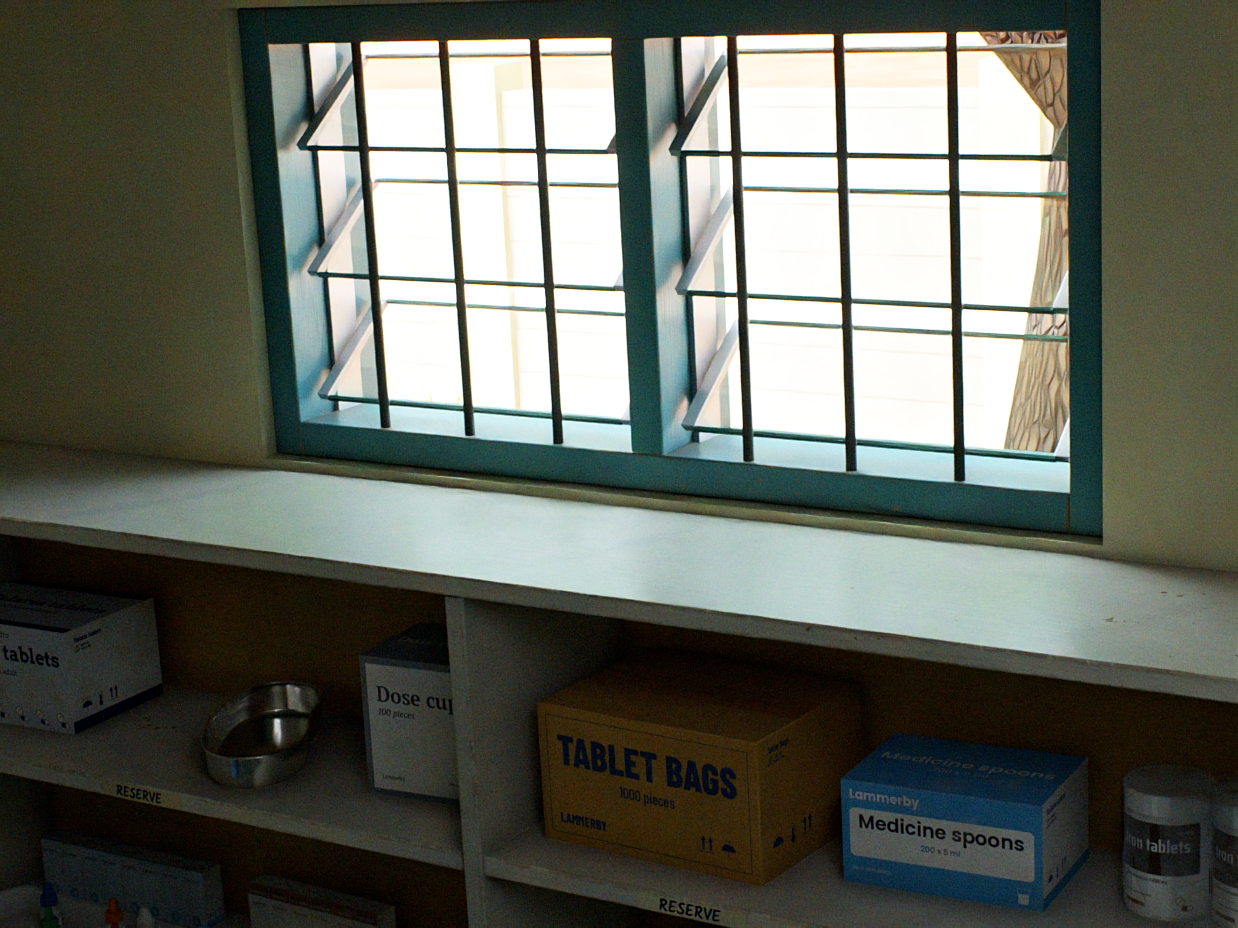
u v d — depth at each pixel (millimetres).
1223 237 2025
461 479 2533
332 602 2663
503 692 2275
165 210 2673
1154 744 2160
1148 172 2048
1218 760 2130
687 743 2175
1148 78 2029
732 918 2124
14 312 2842
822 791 2236
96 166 2715
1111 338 2101
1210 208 2026
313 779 2494
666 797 2204
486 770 2262
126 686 2739
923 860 2123
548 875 2229
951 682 2259
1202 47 1998
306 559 2293
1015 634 1944
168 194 2665
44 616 2712
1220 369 2054
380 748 2426
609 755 2233
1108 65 2045
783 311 11262
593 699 2269
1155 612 1982
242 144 2605
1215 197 2021
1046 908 2086
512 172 11917
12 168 2788
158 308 2714
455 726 2246
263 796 2453
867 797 2135
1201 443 2079
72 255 2768
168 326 2712
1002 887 2091
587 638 2394
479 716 2245
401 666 2388
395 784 2428
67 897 2860
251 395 2668
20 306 2834
